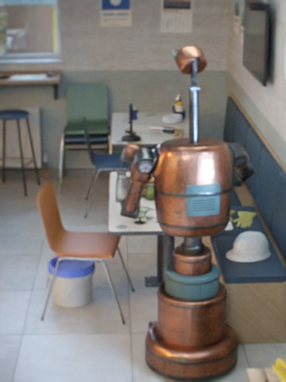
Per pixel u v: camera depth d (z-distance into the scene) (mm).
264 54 5420
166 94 7929
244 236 4934
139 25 7677
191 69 4117
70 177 8058
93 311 5210
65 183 7860
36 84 7735
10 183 7816
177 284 4327
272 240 5403
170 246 4807
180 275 4337
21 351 4659
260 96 6078
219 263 4914
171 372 4373
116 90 7854
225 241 5218
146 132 6791
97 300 5370
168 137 6641
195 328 4344
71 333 4906
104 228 6690
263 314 4797
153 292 5523
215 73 7920
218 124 8091
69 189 7679
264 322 4815
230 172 4229
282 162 5281
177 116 7154
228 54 7817
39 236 6466
